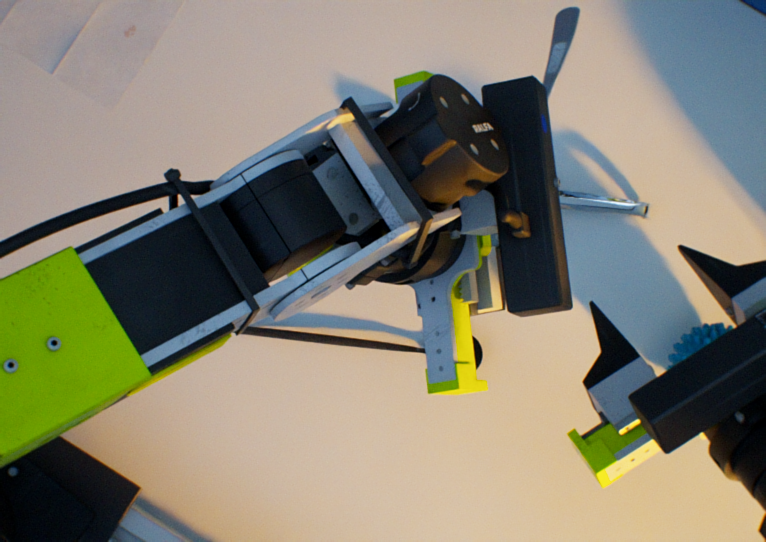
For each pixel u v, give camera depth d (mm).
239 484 1147
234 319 728
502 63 1189
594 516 1145
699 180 1178
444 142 767
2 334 686
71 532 1081
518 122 833
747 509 1147
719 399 836
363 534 1142
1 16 1191
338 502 1145
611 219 1174
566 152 1181
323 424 1153
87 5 1193
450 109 789
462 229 858
